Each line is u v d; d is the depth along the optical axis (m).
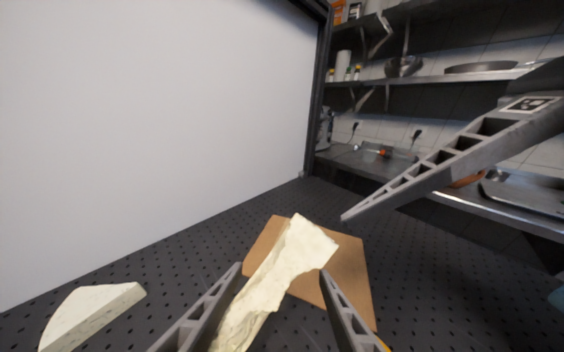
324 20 0.504
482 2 0.720
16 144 0.212
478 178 0.697
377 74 1.177
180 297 0.287
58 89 0.220
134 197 0.328
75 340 0.221
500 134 0.072
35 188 0.236
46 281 0.279
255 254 0.370
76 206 0.273
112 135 0.274
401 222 0.508
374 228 0.477
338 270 0.343
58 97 0.222
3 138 0.204
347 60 1.170
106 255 0.329
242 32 0.365
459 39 0.861
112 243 0.329
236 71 0.387
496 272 0.363
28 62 0.198
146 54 0.268
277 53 0.452
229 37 0.349
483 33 0.802
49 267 0.276
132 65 0.261
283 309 0.277
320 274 0.099
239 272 0.095
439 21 0.891
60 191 0.254
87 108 0.244
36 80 0.206
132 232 0.349
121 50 0.248
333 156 1.101
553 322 0.279
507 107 0.078
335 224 0.485
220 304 0.068
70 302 0.241
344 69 1.194
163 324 0.251
